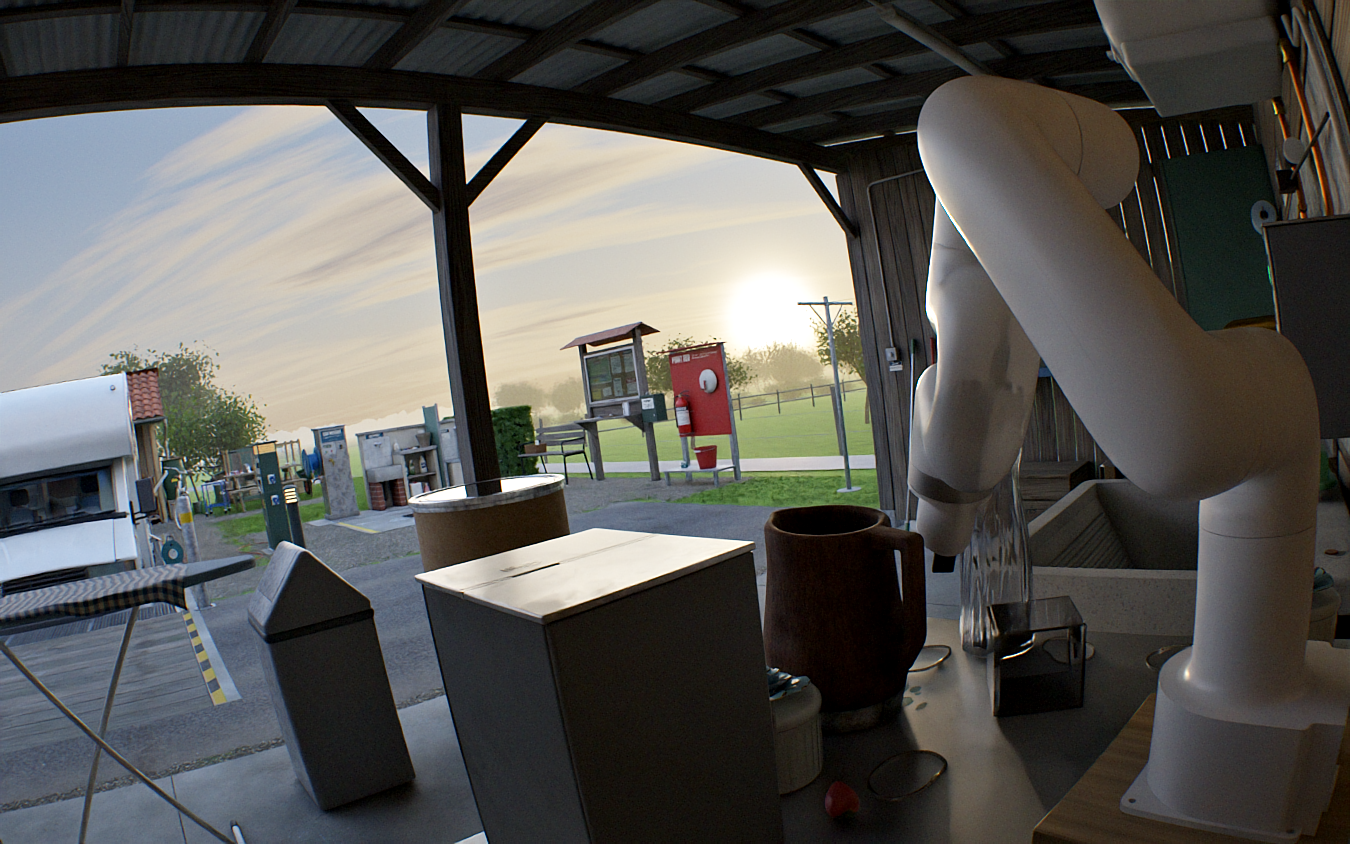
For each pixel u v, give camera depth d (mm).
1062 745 462
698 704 335
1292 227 498
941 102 356
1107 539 1308
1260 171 2377
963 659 667
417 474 10724
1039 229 305
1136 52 769
